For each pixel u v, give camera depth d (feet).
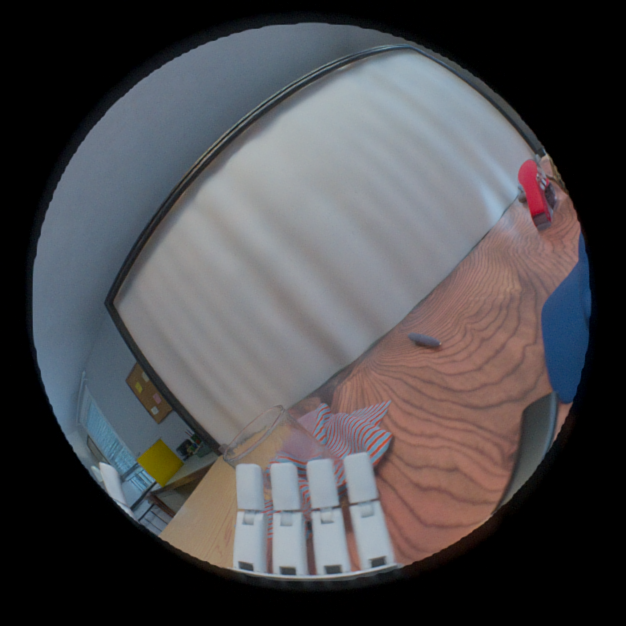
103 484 6.719
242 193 2.185
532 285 0.794
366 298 2.110
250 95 3.425
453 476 0.471
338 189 2.059
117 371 5.499
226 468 1.892
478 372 0.771
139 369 5.278
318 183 2.086
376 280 2.091
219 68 2.252
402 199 1.985
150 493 3.531
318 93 1.942
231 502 1.174
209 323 2.385
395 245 2.046
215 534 0.818
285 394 2.358
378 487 0.657
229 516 0.996
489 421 0.536
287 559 0.196
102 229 3.344
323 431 1.261
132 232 4.265
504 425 0.467
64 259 2.708
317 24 1.658
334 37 2.461
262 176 2.115
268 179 2.111
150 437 5.615
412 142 1.889
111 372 5.557
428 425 0.769
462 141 1.791
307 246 2.146
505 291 0.994
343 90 1.894
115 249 4.128
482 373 0.745
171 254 2.365
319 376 2.282
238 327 2.333
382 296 2.092
